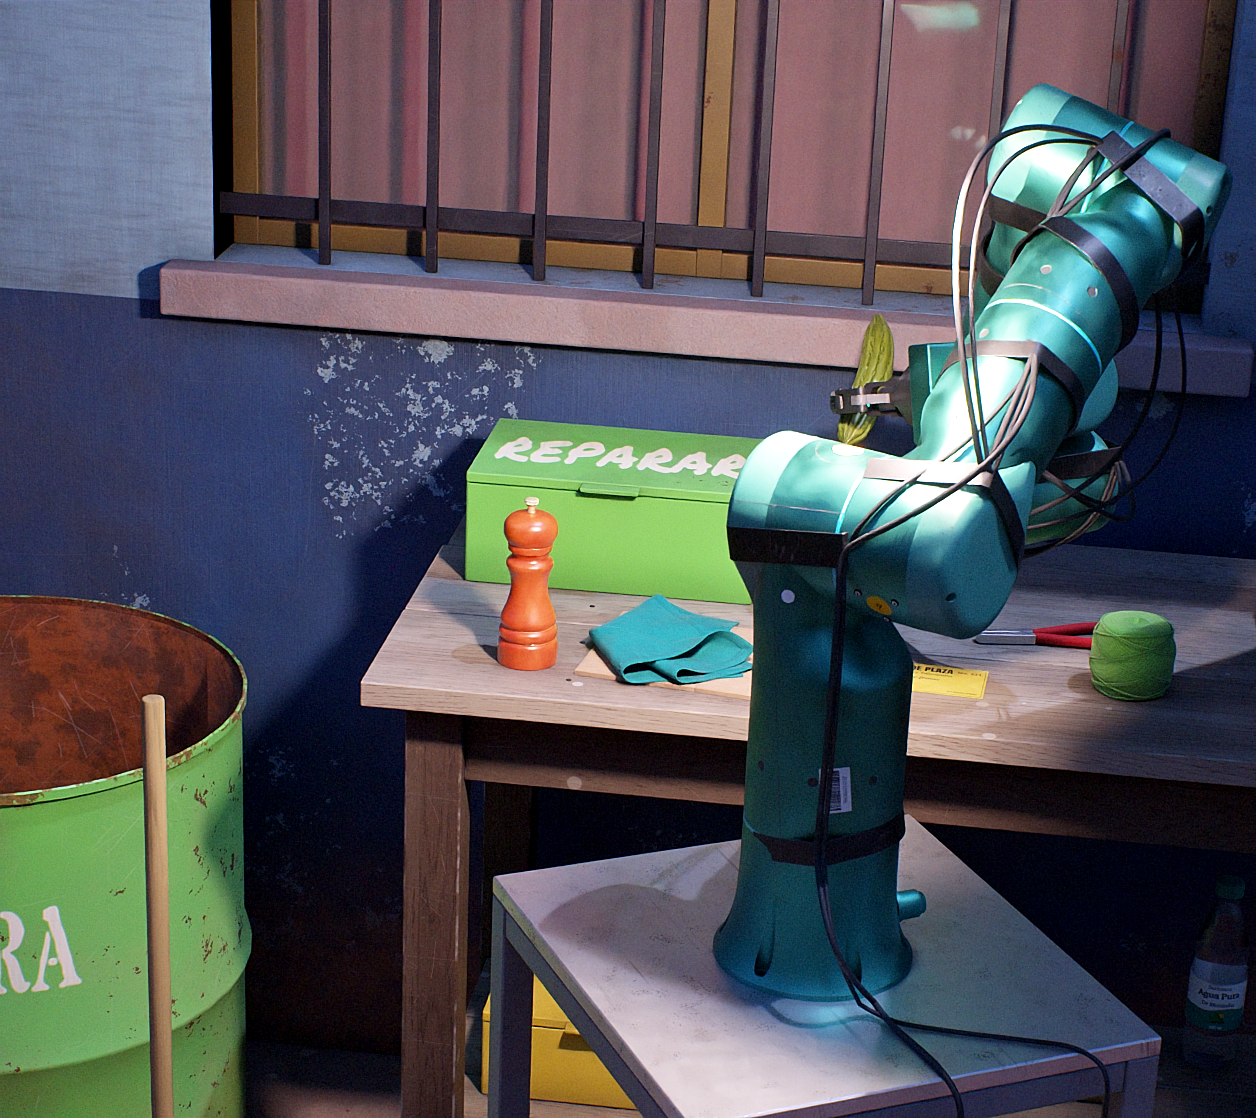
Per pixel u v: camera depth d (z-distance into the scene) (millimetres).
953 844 3268
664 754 2679
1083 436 2571
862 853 2142
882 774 2131
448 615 2807
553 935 2249
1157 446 3066
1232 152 2944
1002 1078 2088
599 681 2664
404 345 3140
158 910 2600
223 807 2964
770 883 2165
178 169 3103
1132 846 3241
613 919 2279
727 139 3095
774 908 2168
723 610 2852
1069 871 3262
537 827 3256
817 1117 2031
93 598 3300
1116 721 2627
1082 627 2826
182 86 3068
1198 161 2220
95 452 3234
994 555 2042
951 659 2754
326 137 3085
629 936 2253
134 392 3202
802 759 2116
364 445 3188
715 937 2242
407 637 2748
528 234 3107
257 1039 3486
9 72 3086
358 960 3427
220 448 3213
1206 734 2607
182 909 2922
